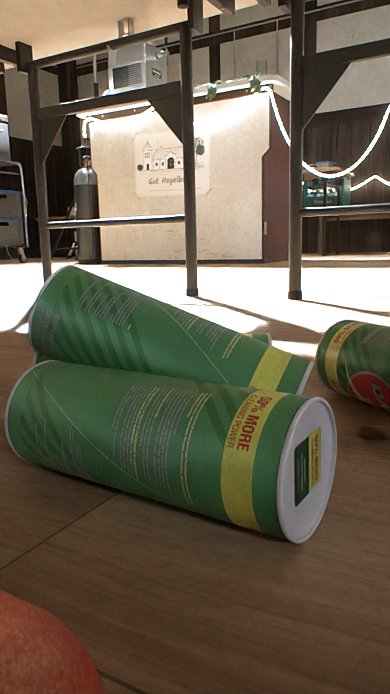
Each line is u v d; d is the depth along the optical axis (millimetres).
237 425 241
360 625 196
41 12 1370
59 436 295
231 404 252
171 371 329
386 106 5353
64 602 212
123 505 290
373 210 1166
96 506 289
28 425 309
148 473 263
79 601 213
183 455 250
